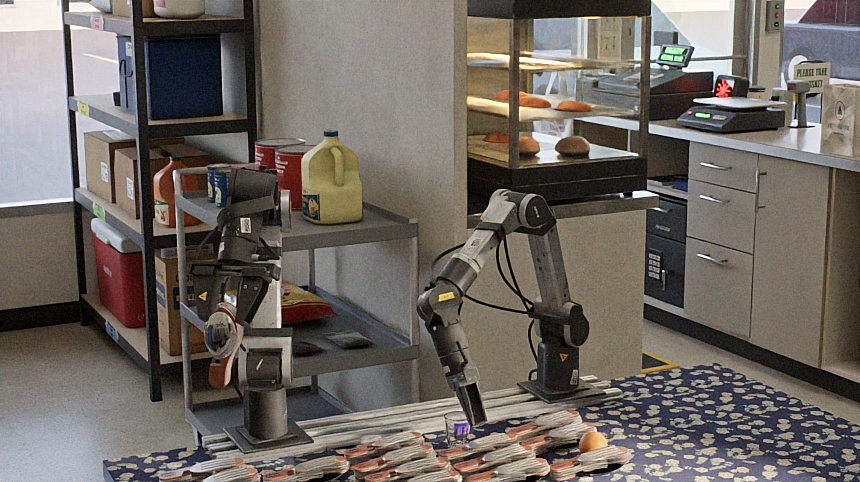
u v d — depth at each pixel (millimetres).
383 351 3616
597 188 3735
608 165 3738
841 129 4591
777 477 2184
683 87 5651
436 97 3551
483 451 2255
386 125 3853
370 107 3941
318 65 4273
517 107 3564
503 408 2479
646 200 3816
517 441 2275
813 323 4778
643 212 3819
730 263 5166
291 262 4683
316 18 4248
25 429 4510
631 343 3888
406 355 3652
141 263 5196
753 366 5157
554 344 2536
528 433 2349
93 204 5346
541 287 2510
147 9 4794
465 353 2269
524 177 3616
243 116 4816
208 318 2003
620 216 3784
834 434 2379
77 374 5114
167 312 4832
